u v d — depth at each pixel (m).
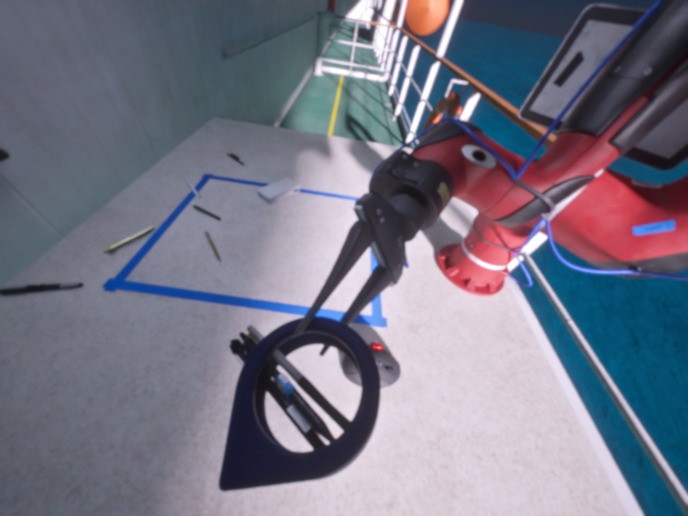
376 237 0.267
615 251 0.373
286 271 0.649
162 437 0.391
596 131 0.264
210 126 1.193
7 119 0.608
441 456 0.421
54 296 0.524
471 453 0.429
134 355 0.467
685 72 0.226
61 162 0.740
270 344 0.220
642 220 0.344
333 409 0.187
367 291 0.284
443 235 0.841
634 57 0.245
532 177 0.301
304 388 0.200
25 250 0.680
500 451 0.436
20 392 0.407
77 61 0.747
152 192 0.800
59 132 0.724
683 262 0.335
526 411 0.488
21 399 0.401
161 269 0.604
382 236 0.267
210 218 0.751
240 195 0.849
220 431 0.406
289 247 0.710
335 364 0.503
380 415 0.451
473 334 0.592
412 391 0.486
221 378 0.459
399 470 0.401
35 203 0.689
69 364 0.443
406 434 0.436
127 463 0.366
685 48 0.222
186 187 0.841
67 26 0.708
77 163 0.786
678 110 0.344
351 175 1.043
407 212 0.278
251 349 0.234
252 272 0.633
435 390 0.493
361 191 0.966
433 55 2.777
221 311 0.549
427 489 0.389
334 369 0.496
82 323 0.494
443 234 0.845
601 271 0.378
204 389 0.443
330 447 0.162
